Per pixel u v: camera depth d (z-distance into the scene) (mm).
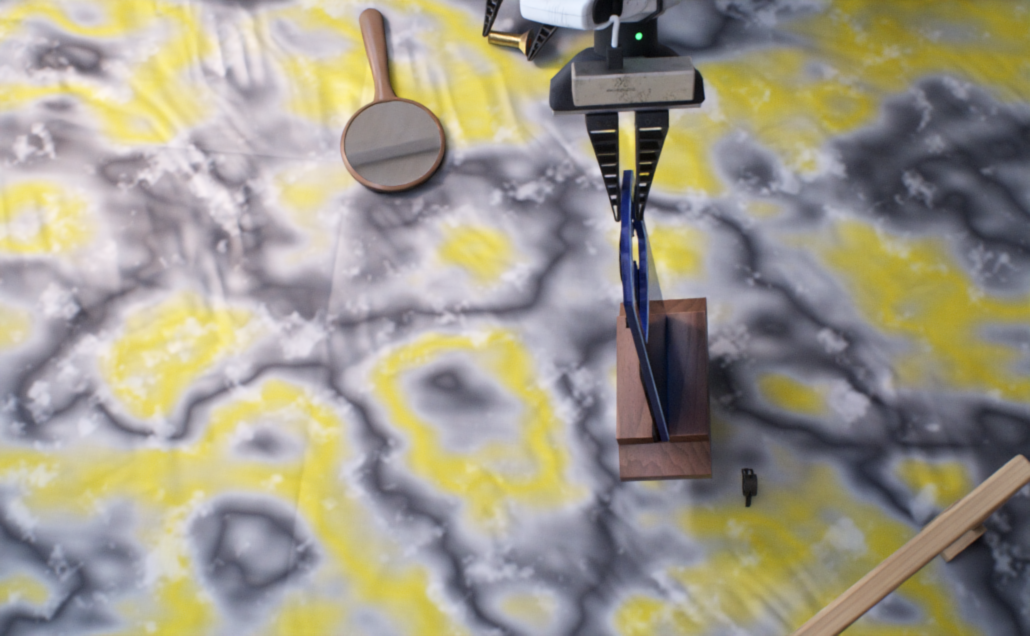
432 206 1610
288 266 1585
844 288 1570
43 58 1684
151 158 1635
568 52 1680
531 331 1555
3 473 1503
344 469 1502
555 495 1490
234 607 1451
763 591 1453
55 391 1535
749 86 1662
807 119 1646
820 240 1591
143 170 1630
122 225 1605
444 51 1682
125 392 1534
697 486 1492
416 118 1638
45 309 1570
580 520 1481
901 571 1267
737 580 1457
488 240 1595
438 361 1544
